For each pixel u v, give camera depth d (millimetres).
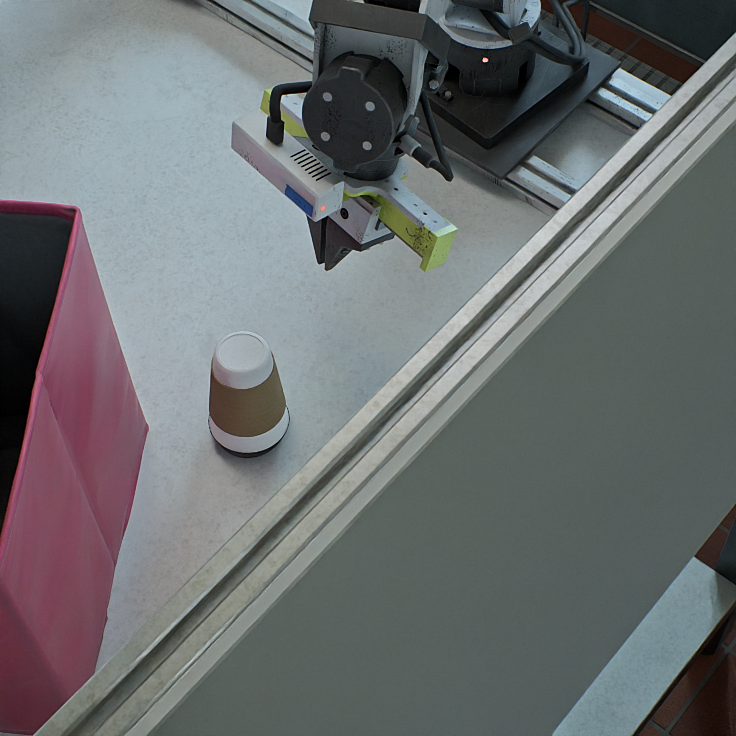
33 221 942
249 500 1118
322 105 878
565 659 873
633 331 565
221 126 1347
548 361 495
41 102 1371
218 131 1343
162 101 1367
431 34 865
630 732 1635
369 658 524
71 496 940
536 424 528
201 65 1394
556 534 659
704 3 2466
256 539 425
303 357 1194
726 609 1717
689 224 542
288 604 421
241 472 1132
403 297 1226
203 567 420
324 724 524
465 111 1278
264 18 1385
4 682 913
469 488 505
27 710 965
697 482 900
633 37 2608
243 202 1292
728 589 1732
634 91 1315
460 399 450
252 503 1116
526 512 590
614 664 1681
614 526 761
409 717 627
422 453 442
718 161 525
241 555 422
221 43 1410
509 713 822
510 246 1255
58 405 901
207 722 422
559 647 833
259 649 423
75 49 1411
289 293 1232
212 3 1425
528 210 1277
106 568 1045
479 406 462
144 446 1149
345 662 502
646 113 1299
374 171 973
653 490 793
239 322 1216
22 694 939
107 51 1408
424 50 882
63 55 1406
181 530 1104
